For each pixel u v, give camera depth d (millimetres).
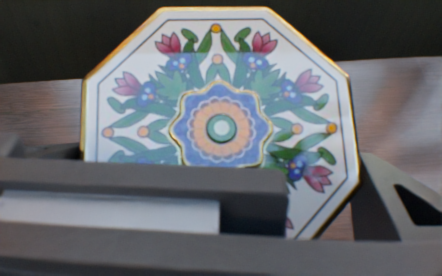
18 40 767
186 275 55
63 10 711
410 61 570
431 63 567
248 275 54
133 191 71
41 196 72
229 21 126
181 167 74
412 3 708
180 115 116
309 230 112
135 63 122
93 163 76
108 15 723
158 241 59
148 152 115
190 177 72
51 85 566
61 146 118
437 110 520
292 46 124
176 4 706
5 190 74
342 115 120
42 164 76
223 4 708
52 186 72
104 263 56
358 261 55
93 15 722
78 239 60
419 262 54
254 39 124
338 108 120
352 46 803
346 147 118
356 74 559
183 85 120
